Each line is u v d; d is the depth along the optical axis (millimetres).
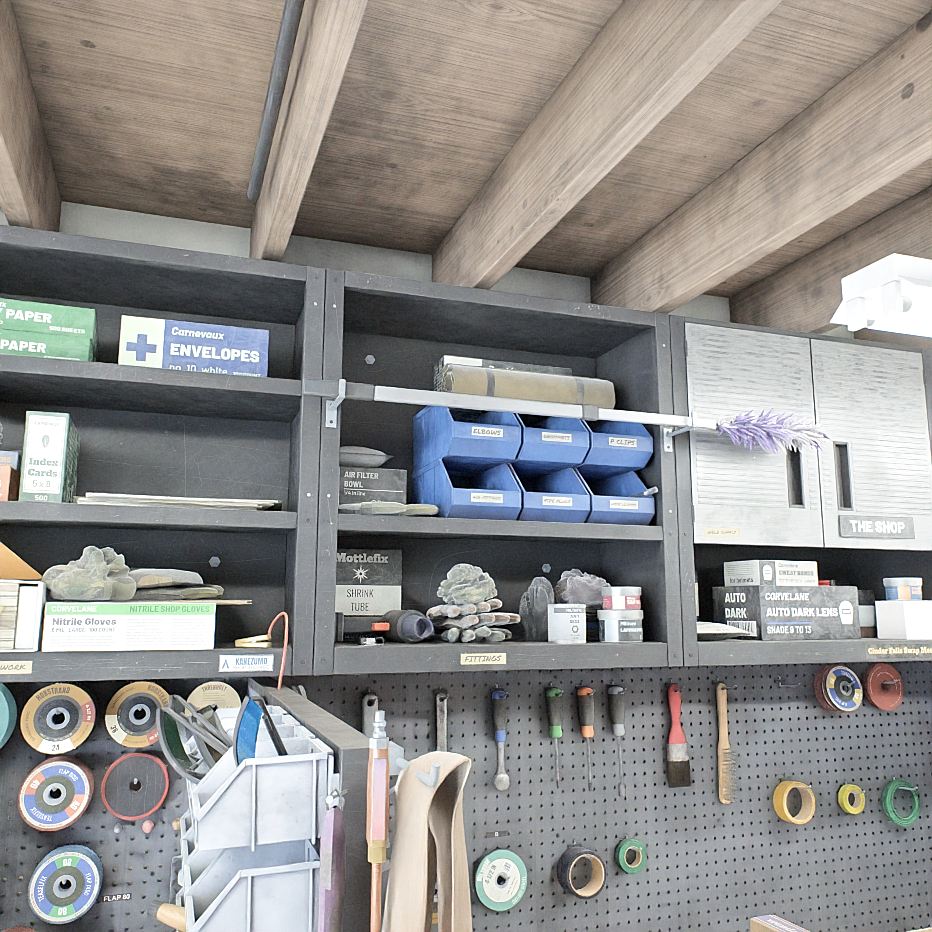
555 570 1914
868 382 1915
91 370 1370
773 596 1806
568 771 1857
